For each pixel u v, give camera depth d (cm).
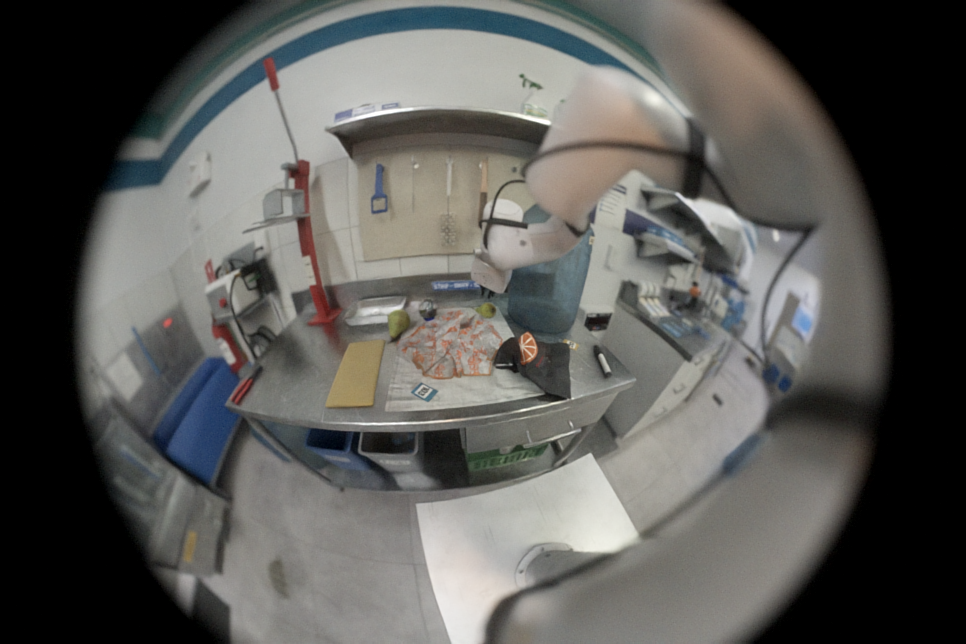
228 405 22.7
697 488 55.3
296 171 32.5
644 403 83.5
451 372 46.1
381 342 55.2
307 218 45.7
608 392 44.4
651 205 69.1
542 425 45.9
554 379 45.9
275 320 68.0
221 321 38.2
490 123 40.1
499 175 59.5
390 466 71.9
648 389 81.7
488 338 57.0
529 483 31.9
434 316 68.8
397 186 54.8
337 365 45.8
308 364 44.3
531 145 54.0
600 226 77.8
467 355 47.9
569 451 73.8
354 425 32.6
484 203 61.4
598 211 72.8
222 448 36.1
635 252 88.7
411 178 54.4
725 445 70.2
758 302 164.8
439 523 24.3
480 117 36.2
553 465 85.6
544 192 15.7
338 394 37.1
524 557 18.4
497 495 29.9
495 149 53.9
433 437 99.3
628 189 67.1
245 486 38.3
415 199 56.2
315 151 35.9
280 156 29.1
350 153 41.2
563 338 62.5
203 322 43.4
